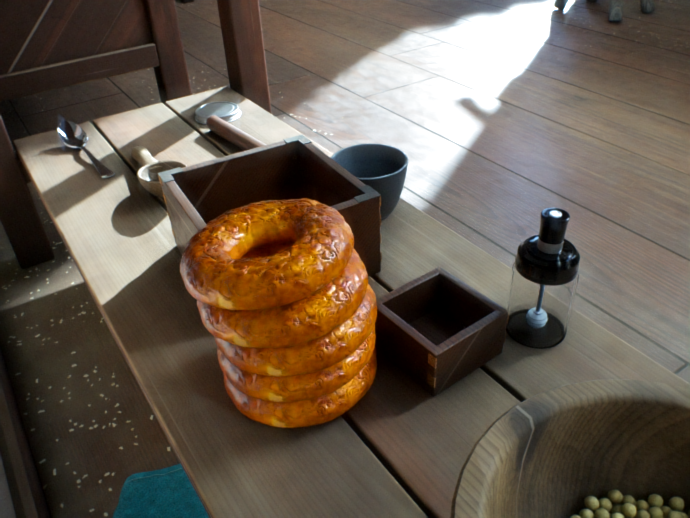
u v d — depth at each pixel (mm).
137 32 1220
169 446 714
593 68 1697
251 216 479
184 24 2258
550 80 1634
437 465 447
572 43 1887
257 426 483
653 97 1511
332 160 654
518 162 1258
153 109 1041
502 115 1456
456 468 444
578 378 510
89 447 717
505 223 1073
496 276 627
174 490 659
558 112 1458
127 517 625
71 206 781
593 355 531
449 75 1695
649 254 981
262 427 482
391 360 534
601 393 393
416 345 490
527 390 502
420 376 503
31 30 1115
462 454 454
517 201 1132
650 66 1693
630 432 394
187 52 1973
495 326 508
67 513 648
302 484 439
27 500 566
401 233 699
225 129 908
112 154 902
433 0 2398
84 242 711
